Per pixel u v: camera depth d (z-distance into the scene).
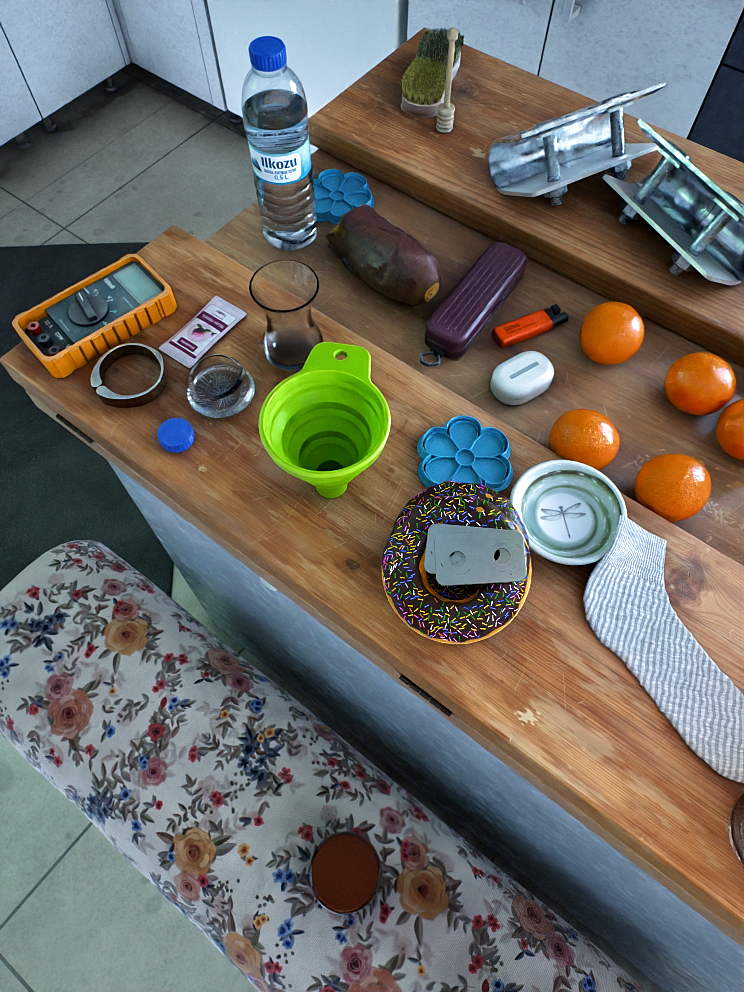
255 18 1.716
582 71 1.315
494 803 0.883
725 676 0.530
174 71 2.059
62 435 1.629
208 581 1.051
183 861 0.840
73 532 1.514
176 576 1.470
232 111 2.018
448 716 0.554
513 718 0.520
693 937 0.716
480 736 0.551
